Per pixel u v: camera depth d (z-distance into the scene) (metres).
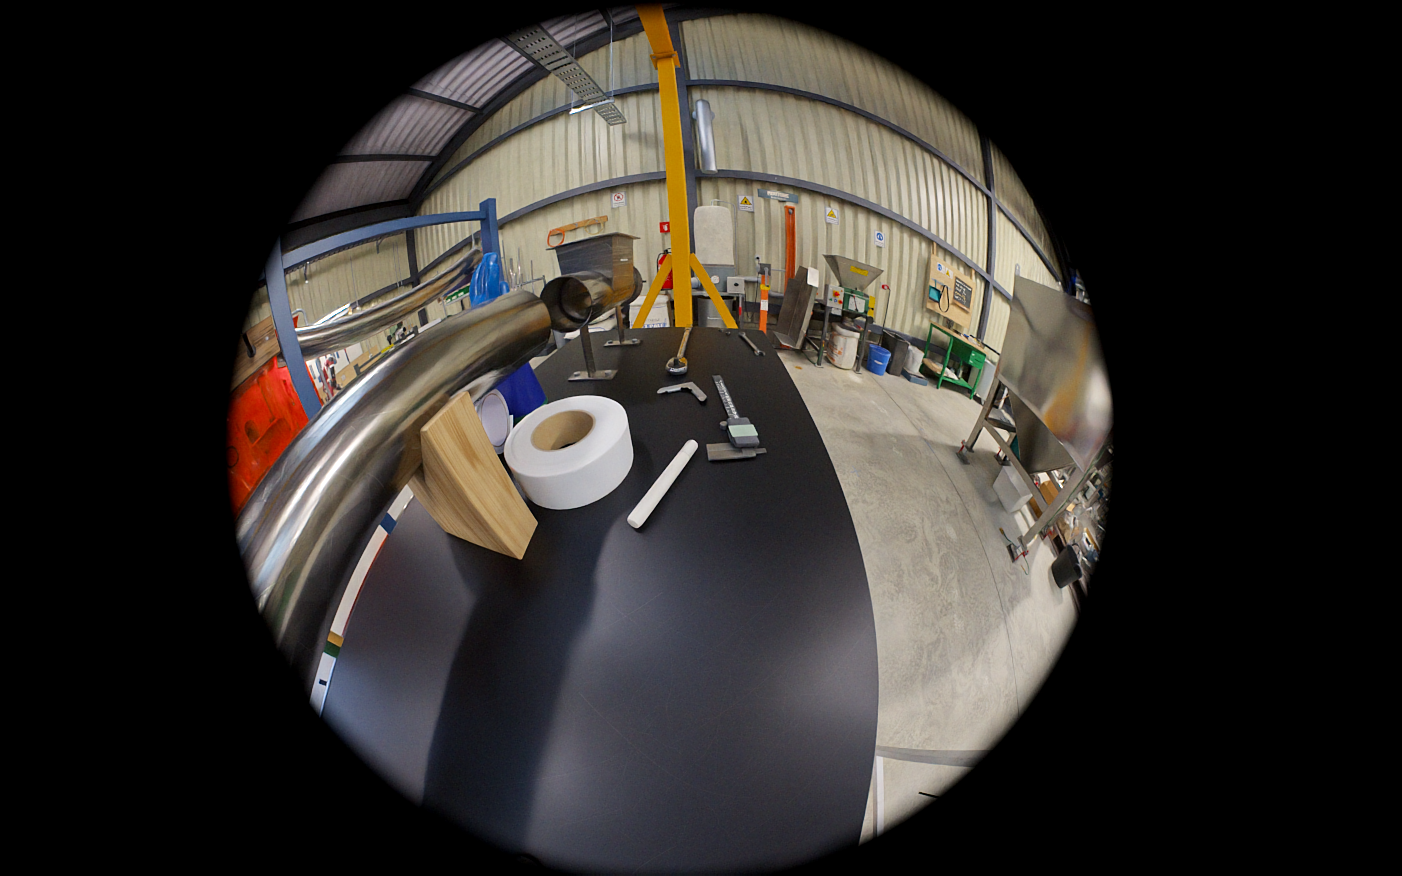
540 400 0.438
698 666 0.147
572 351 0.696
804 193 1.746
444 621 0.149
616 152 1.656
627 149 1.646
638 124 1.331
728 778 0.062
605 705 0.119
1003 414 1.788
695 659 0.152
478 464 0.173
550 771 0.058
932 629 0.497
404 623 0.126
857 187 1.408
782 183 1.673
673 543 0.238
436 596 0.168
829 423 1.708
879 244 1.852
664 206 2.224
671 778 0.066
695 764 0.076
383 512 0.098
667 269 0.944
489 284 0.273
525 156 1.516
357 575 0.647
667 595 0.197
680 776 0.067
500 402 0.358
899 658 0.479
